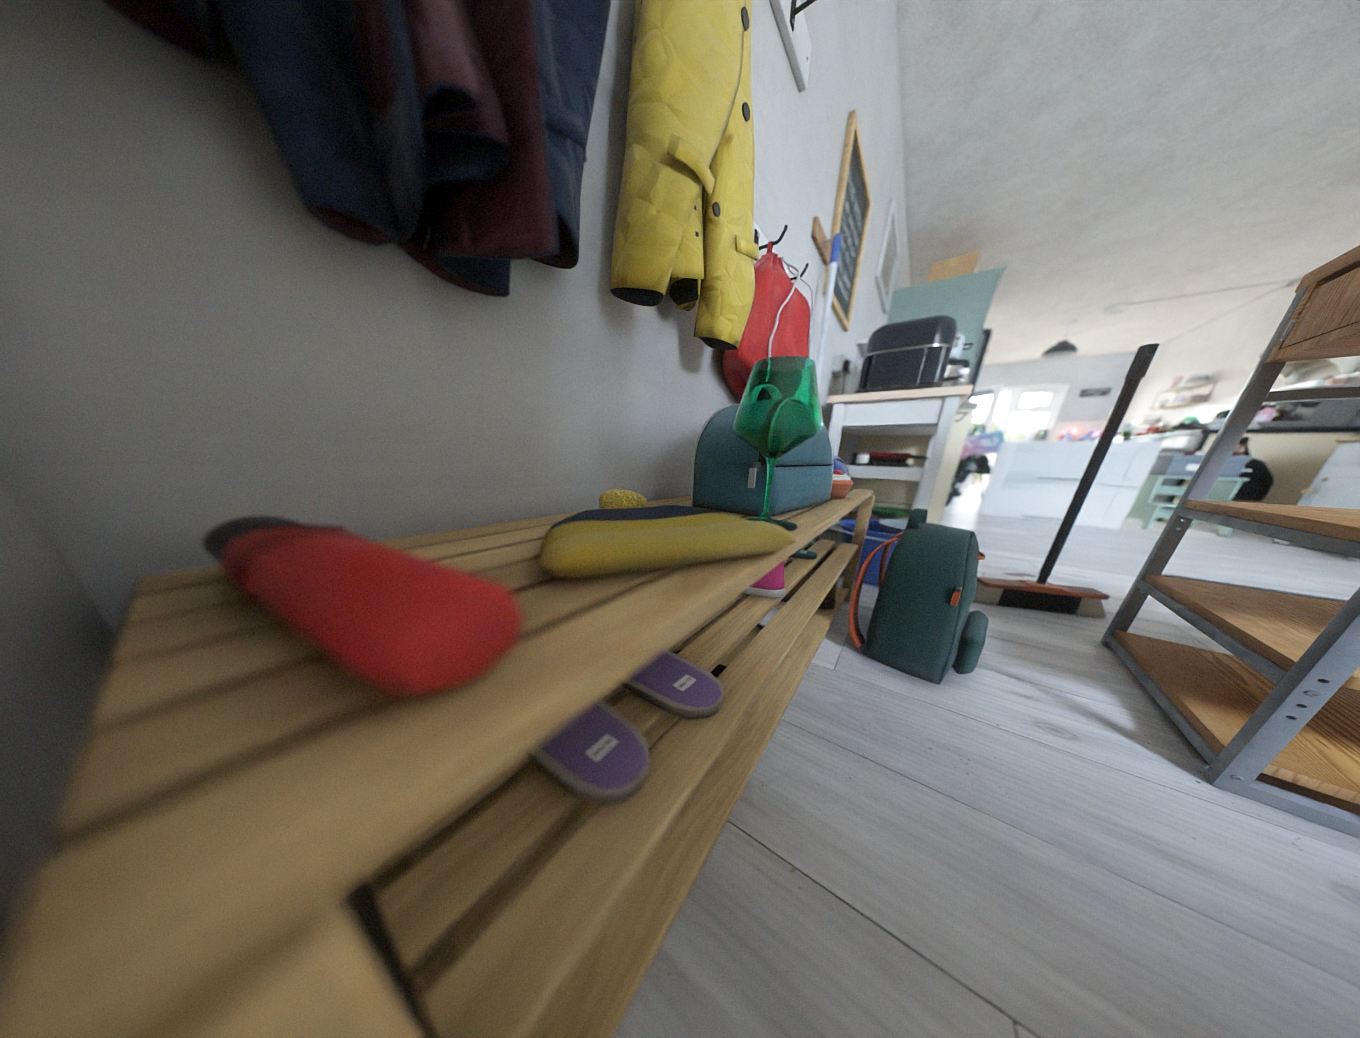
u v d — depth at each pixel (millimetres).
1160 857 366
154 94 189
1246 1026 257
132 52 182
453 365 332
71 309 183
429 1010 143
